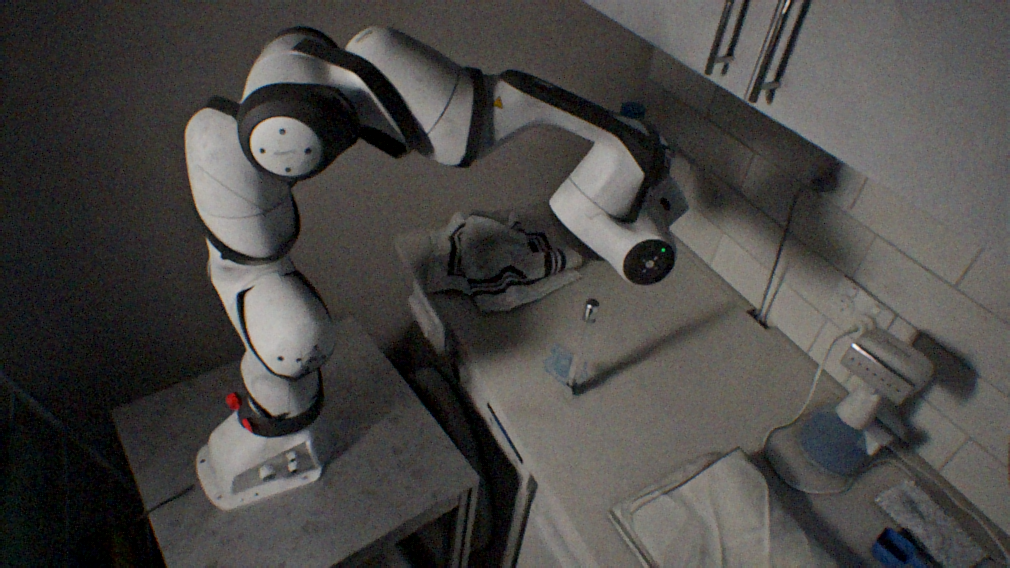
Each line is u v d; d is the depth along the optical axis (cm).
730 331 137.2
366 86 66.7
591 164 83.4
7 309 119.7
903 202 109.2
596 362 126.1
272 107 63.2
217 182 73.0
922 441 115.7
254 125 63.6
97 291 125.9
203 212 76.8
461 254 141.8
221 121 71.5
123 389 142.8
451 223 150.2
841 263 122.3
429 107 70.0
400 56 68.1
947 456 112.2
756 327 139.1
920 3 69.1
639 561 95.8
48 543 117.2
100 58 102.1
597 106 82.0
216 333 145.3
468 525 121.4
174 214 123.6
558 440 111.0
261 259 79.7
